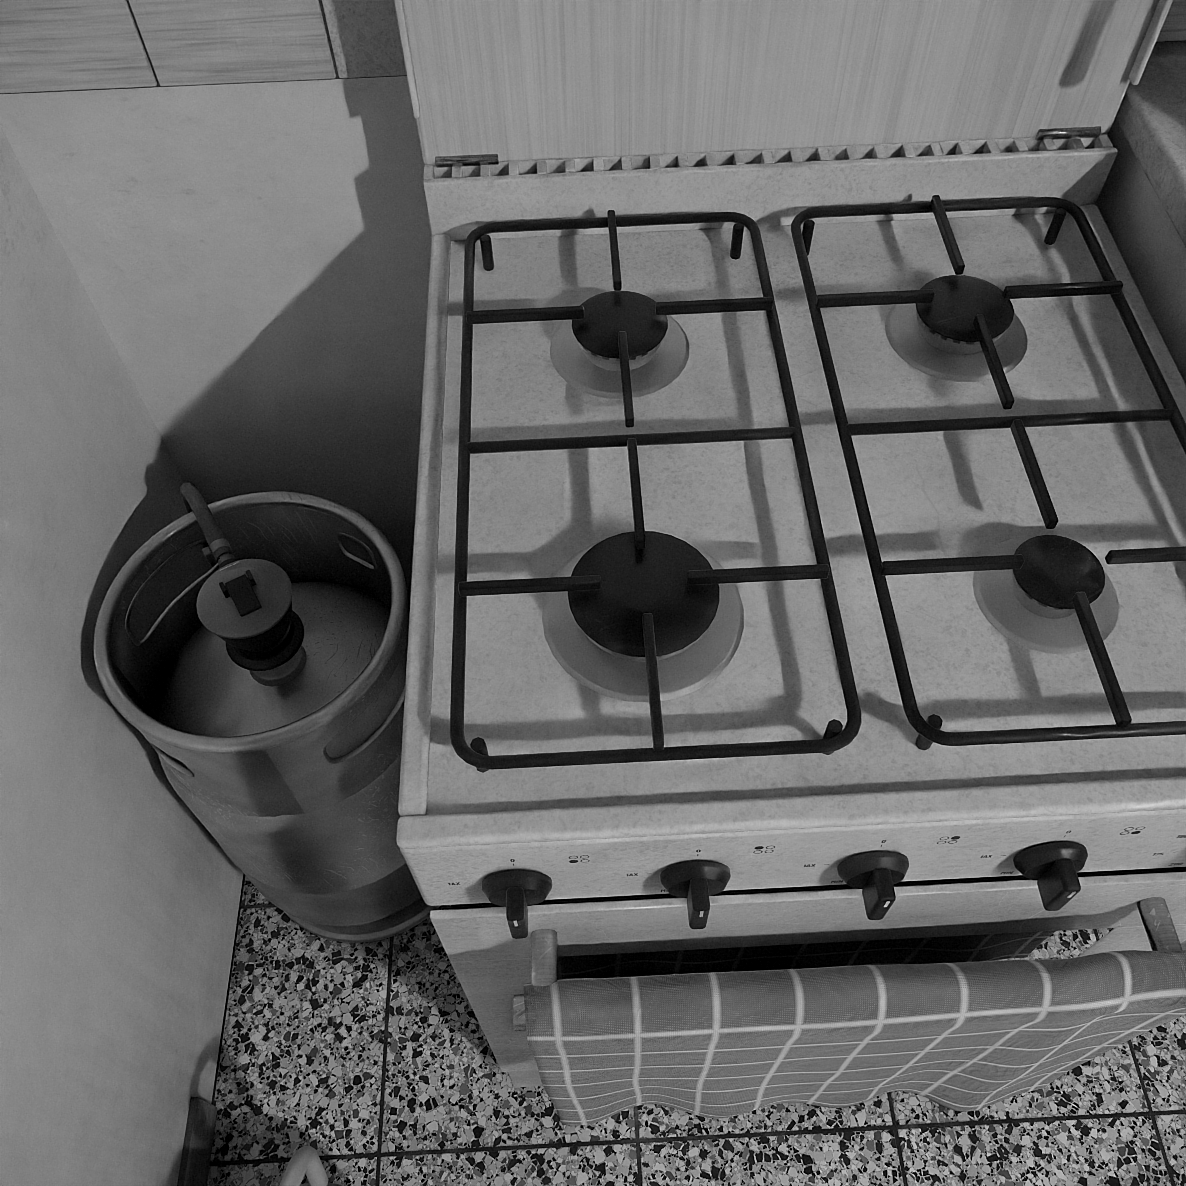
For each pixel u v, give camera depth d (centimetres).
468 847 61.0
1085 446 76.7
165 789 120.8
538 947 71.3
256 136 94.2
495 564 71.9
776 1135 127.4
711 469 76.2
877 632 68.3
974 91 84.3
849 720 61.2
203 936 130.4
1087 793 60.8
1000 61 82.4
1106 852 66.4
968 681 66.2
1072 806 60.5
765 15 78.7
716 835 61.2
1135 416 73.8
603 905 69.5
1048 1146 126.0
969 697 65.6
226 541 103.3
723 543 72.5
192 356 115.0
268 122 93.2
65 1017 96.0
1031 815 60.7
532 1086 125.7
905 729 64.4
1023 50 81.7
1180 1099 128.5
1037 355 81.9
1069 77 83.7
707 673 66.5
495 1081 131.2
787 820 60.3
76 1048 97.8
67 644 99.6
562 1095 85.5
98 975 102.7
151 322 110.9
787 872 66.7
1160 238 84.9
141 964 112.4
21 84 88.2
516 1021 68.7
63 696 98.3
